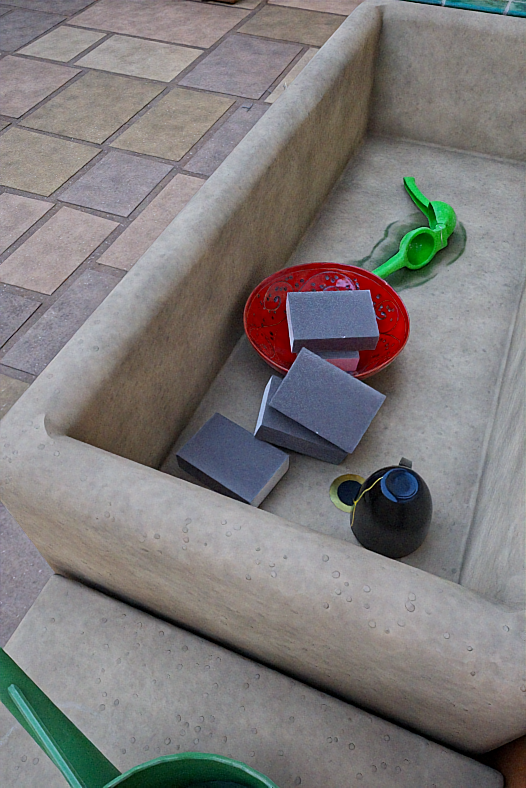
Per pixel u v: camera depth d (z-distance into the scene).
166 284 0.545
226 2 2.625
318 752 0.442
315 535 0.390
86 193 1.709
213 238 0.598
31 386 0.470
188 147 1.868
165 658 0.484
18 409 0.444
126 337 0.504
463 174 1.018
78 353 0.479
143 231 1.597
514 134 1.008
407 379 0.731
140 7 2.612
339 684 0.456
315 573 0.364
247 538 0.378
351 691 0.458
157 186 1.738
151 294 0.531
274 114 0.726
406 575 0.366
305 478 0.644
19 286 1.461
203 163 1.809
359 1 2.646
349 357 0.692
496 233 0.914
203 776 0.388
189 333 0.612
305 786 0.429
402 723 0.468
